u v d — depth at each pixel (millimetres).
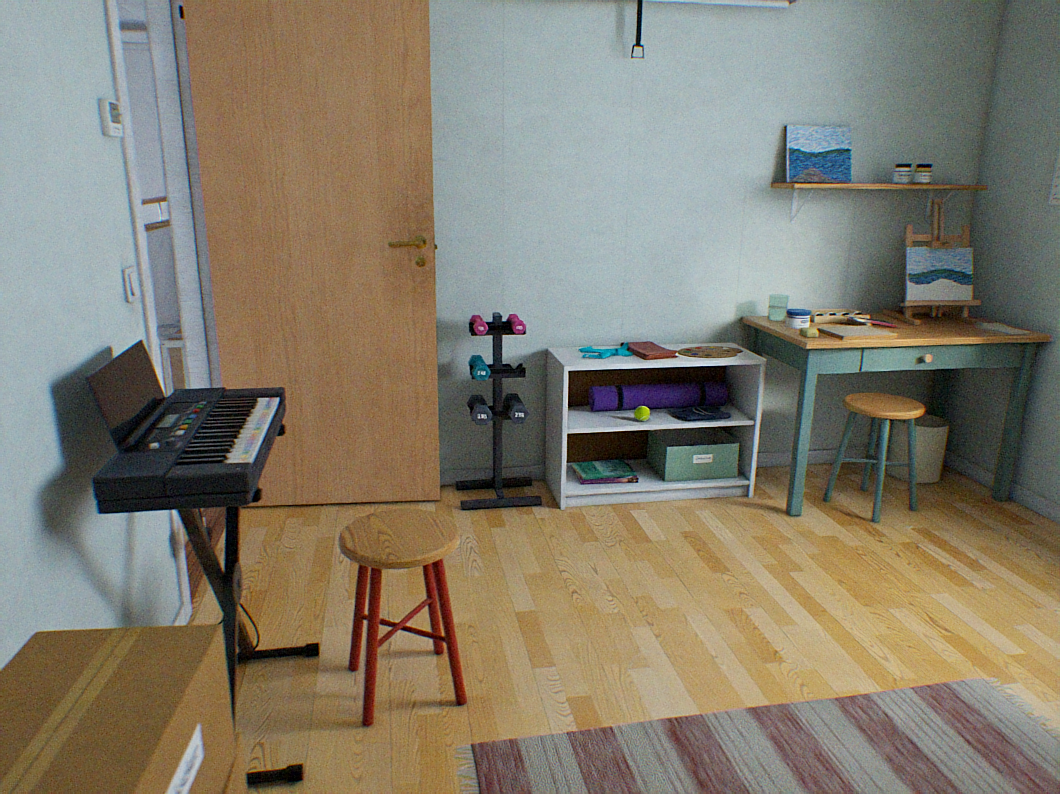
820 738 1985
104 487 1502
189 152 2935
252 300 3065
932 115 3504
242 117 2881
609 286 3456
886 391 3851
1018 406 3334
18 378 1437
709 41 3244
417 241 3017
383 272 3090
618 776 1853
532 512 3294
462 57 3094
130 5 5871
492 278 3355
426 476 3345
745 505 3387
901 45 3392
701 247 3482
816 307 3661
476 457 3566
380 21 2843
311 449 3257
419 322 3160
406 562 1909
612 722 2041
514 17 3087
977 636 2442
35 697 1146
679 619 2516
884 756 1927
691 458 3408
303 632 2423
